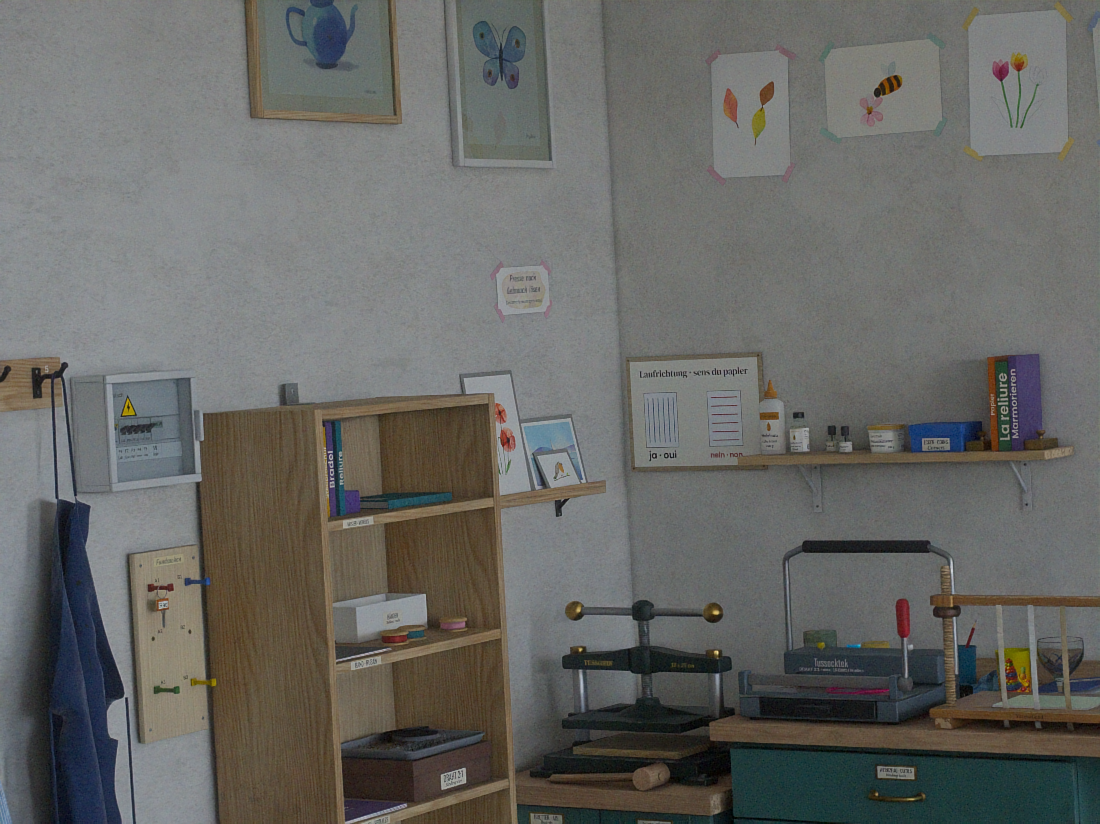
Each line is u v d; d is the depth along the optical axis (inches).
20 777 205.24
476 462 235.94
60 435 209.72
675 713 253.34
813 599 266.23
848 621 264.35
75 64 212.04
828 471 264.57
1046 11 249.86
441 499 232.78
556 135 267.74
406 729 235.25
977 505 256.46
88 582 206.97
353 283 240.45
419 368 248.20
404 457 239.96
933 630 259.61
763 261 267.01
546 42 265.10
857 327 262.02
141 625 215.22
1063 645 224.52
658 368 273.68
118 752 214.17
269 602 218.69
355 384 240.34
